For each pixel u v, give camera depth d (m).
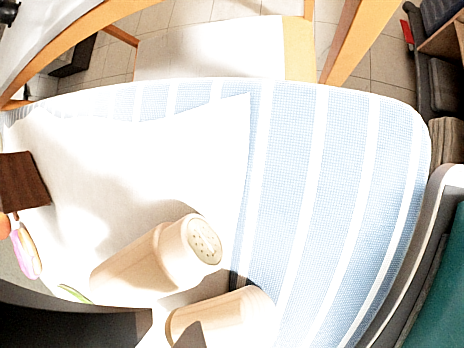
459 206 0.078
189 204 0.122
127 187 0.137
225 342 0.083
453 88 0.481
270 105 0.105
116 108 0.134
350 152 0.096
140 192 0.133
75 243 0.173
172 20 1.046
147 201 0.132
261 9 0.899
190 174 0.119
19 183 0.147
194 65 0.701
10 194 0.128
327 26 0.821
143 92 0.126
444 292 0.071
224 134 0.111
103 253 0.157
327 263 0.105
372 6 0.106
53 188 0.176
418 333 0.080
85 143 0.147
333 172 0.100
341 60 0.227
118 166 0.137
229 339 0.082
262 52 0.630
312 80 0.688
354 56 0.207
